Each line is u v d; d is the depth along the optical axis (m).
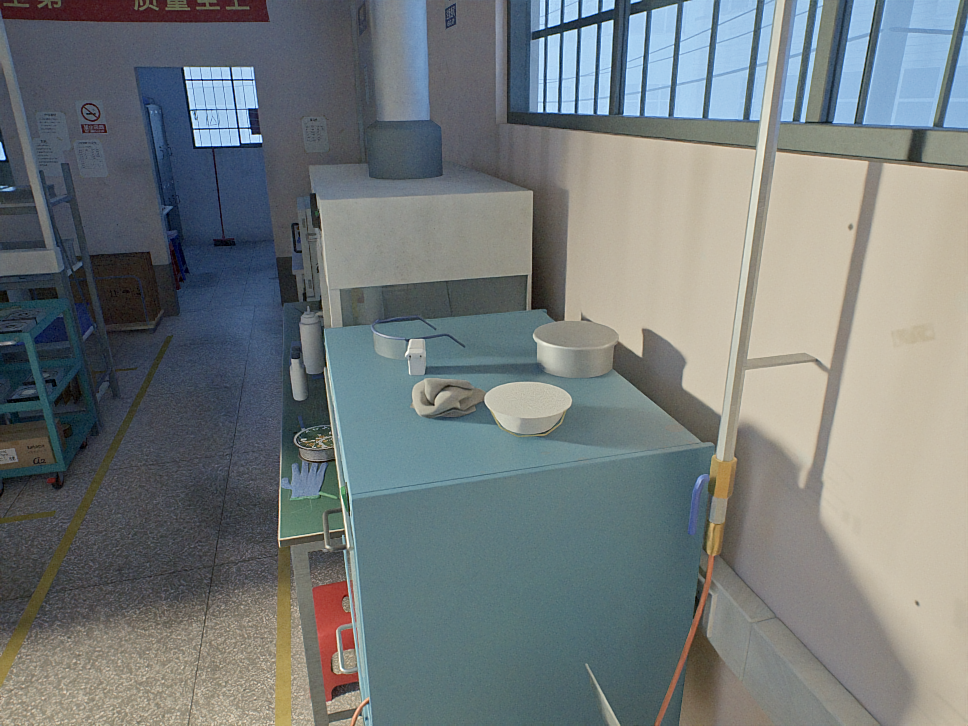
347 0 5.677
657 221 1.223
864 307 0.787
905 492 0.757
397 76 1.767
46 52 5.264
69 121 5.460
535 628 0.986
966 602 0.698
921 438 0.730
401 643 0.931
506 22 2.027
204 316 6.163
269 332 5.716
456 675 0.978
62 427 3.713
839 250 0.814
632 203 1.307
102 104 5.477
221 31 5.519
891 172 0.732
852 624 0.857
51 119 5.422
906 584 0.769
